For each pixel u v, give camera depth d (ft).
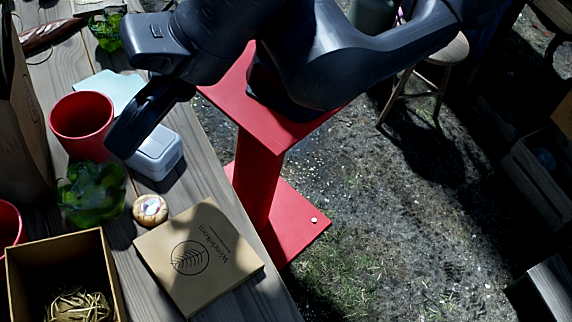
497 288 5.569
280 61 1.585
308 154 6.365
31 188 2.220
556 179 6.792
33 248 1.861
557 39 4.987
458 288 5.504
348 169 6.329
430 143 6.837
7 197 2.180
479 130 7.173
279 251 5.437
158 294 2.169
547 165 6.632
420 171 6.482
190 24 1.491
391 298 5.321
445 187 6.395
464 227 6.047
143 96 1.570
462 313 5.312
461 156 6.783
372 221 5.904
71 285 2.008
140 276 2.207
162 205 2.395
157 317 2.103
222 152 6.192
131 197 2.451
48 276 2.109
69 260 2.055
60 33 3.038
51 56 2.971
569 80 4.873
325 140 6.565
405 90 7.431
